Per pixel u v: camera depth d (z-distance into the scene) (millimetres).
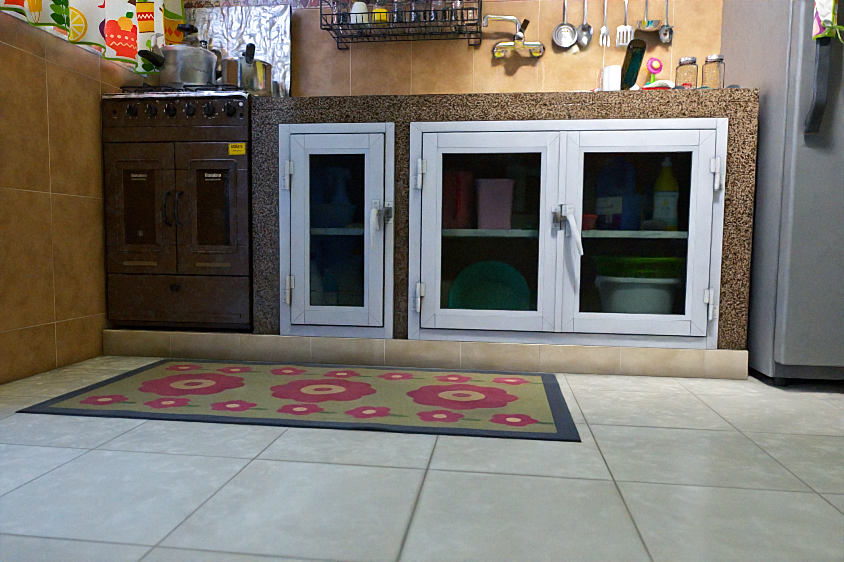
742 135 1811
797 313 1664
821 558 803
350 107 1958
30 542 822
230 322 2059
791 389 1732
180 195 2048
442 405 1511
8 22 1684
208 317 2068
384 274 1968
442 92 2412
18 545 813
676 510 942
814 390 1723
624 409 1506
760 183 1837
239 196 2022
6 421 1353
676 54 2289
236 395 1579
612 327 1876
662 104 1833
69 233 1939
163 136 2041
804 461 1160
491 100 1898
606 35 2292
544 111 1880
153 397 1555
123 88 2085
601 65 2327
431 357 1963
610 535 859
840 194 1627
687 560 794
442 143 1902
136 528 864
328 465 1112
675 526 889
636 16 2297
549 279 1889
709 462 1149
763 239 1808
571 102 1867
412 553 804
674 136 1811
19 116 1729
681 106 1827
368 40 2404
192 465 1105
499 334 1932
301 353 2020
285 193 1989
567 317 1892
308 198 1976
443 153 1912
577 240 1815
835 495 1005
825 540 852
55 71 1864
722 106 1812
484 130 1891
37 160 1799
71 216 1947
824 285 1649
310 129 1962
